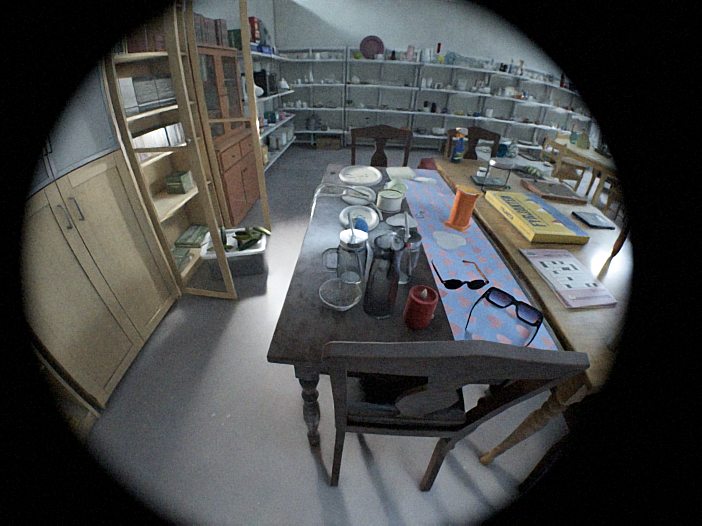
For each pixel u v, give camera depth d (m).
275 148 4.031
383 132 1.793
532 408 1.140
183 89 0.976
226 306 1.699
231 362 1.373
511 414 1.128
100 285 1.096
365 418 0.680
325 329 0.625
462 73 4.174
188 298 1.753
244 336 1.511
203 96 1.703
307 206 2.912
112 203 1.140
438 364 0.368
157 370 1.315
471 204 0.936
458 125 4.709
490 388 0.704
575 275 0.757
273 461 1.003
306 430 1.107
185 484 0.908
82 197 0.974
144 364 1.339
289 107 4.562
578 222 1.075
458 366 0.369
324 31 4.027
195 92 1.746
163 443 1.029
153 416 1.121
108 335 1.154
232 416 1.147
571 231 0.915
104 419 1.078
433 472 0.843
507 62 3.863
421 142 4.983
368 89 4.526
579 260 0.836
